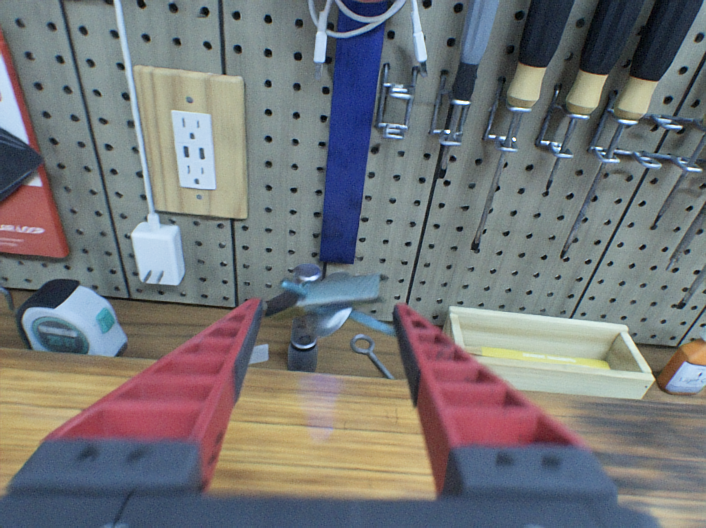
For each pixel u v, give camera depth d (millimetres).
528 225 492
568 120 427
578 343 553
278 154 448
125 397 125
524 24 381
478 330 547
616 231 496
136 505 84
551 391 502
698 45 389
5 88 395
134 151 451
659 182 462
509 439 127
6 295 522
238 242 508
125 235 508
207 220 492
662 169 454
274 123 431
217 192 463
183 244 511
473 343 559
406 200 476
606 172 461
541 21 346
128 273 535
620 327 539
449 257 518
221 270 531
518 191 476
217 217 490
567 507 90
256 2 373
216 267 529
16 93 400
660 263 520
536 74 368
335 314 176
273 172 459
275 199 477
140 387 131
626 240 502
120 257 523
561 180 462
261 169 458
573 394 484
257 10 376
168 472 97
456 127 431
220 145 434
